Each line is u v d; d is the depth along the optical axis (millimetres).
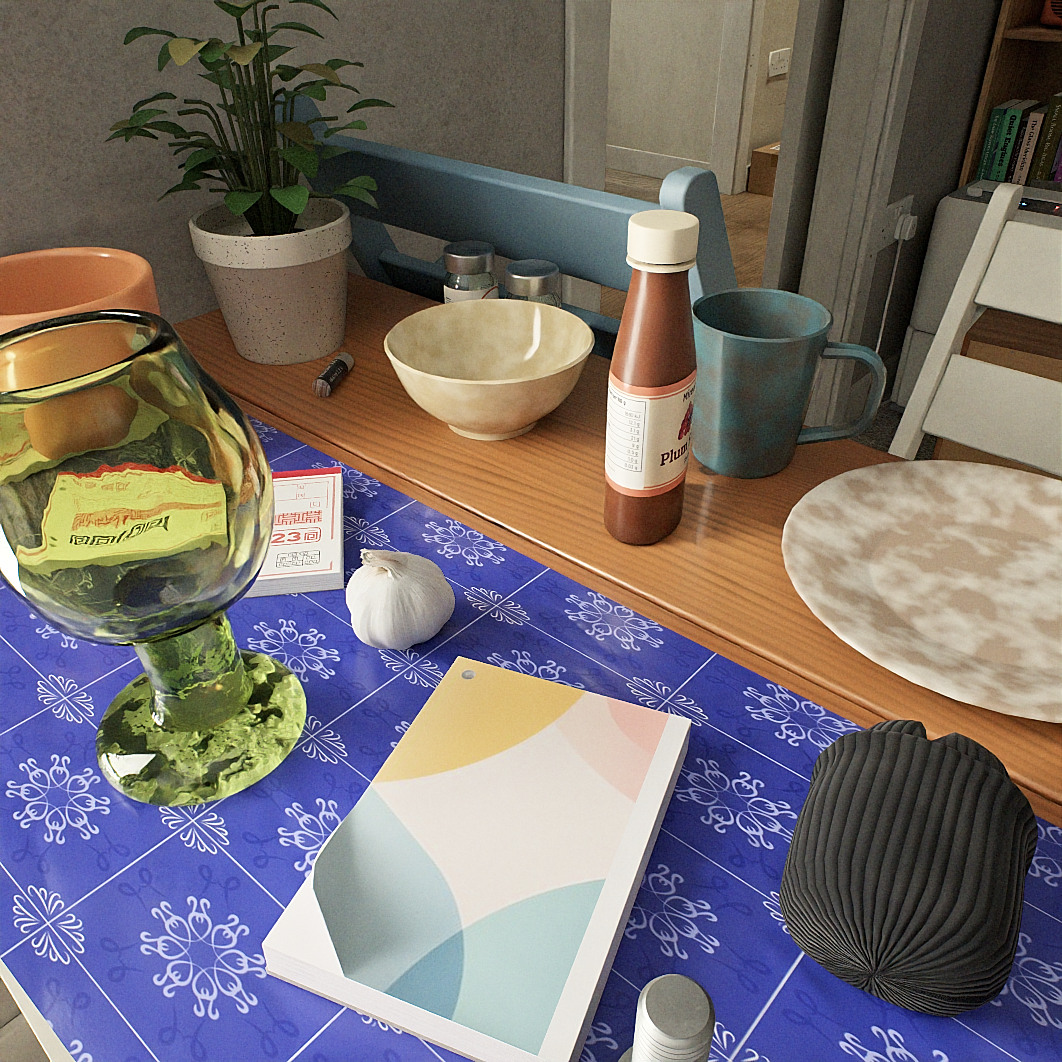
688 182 543
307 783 384
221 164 672
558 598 481
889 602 465
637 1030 245
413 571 433
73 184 705
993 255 897
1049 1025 300
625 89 3917
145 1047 298
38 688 431
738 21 3434
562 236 667
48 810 374
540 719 387
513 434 619
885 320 2143
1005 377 891
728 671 436
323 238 669
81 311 520
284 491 547
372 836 340
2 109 652
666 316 452
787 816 368
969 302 902
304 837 362
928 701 419
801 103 1827
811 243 1928
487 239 732
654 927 330
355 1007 304
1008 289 889
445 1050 296
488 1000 290
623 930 326
